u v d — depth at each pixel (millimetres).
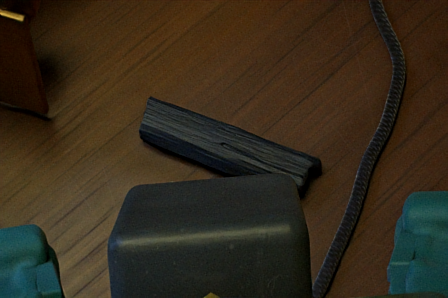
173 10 516
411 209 287
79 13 514
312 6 519
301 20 516
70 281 465
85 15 514
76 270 467
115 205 479
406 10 520
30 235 290
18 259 287
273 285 167
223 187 190
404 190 485
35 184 481
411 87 504
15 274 285
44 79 501
